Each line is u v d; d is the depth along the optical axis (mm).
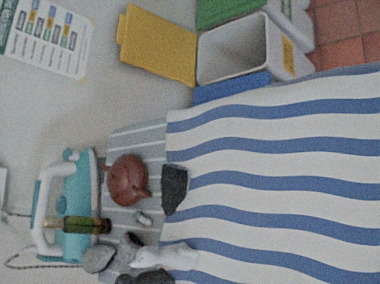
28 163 847
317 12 1474
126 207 708
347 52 1341
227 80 1148
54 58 933
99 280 725
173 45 1221
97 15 1059
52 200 885
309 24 1434
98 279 729
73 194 764
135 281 529
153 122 703
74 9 997
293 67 1224
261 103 527
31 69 879
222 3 1232
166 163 606
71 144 949
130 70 1139
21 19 864
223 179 552
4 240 771
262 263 472
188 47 1271
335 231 411
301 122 478
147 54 1134
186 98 1329
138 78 1161
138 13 1132
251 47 1358
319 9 1469
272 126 509
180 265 527
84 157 815
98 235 764
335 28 1398
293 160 474
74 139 958
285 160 483
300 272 430
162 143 671
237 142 548
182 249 533
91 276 937
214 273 524
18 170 825
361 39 1308
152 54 1149
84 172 796
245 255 494
